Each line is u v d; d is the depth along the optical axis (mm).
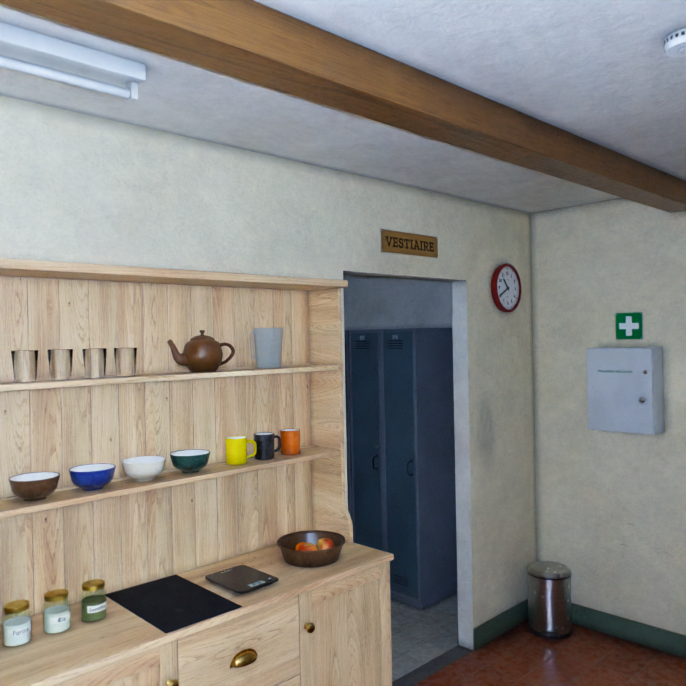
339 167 2956
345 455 3022
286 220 2798
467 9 1550
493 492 3850
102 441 2213
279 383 2738
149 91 2016
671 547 3603
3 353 2003
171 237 2421
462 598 3742
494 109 2155
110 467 2147
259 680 2128
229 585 2220
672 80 2013
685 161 2974
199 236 2503
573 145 2528
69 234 2163
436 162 2905
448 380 4472
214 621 2000
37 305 2073
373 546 4528
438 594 4370
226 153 2592
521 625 3998
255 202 2686
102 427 2213
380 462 4470
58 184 2140
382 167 2971
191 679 1957
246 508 2615
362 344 4571
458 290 3726
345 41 1685
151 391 2338
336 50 1663
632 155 2855
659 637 3650
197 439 2465
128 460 2243
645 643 3704
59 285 2121
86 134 2206
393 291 5001
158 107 2155
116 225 2275
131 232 2313
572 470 4003
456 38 1699
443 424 4428
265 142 2560
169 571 2379
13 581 2015
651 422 3520
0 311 1998
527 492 4109
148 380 2135
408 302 4898
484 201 3769
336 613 2378
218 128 2380
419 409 4256
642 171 2979
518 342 4057
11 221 2040
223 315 2551
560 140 2458
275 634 2175
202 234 2512
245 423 2617
